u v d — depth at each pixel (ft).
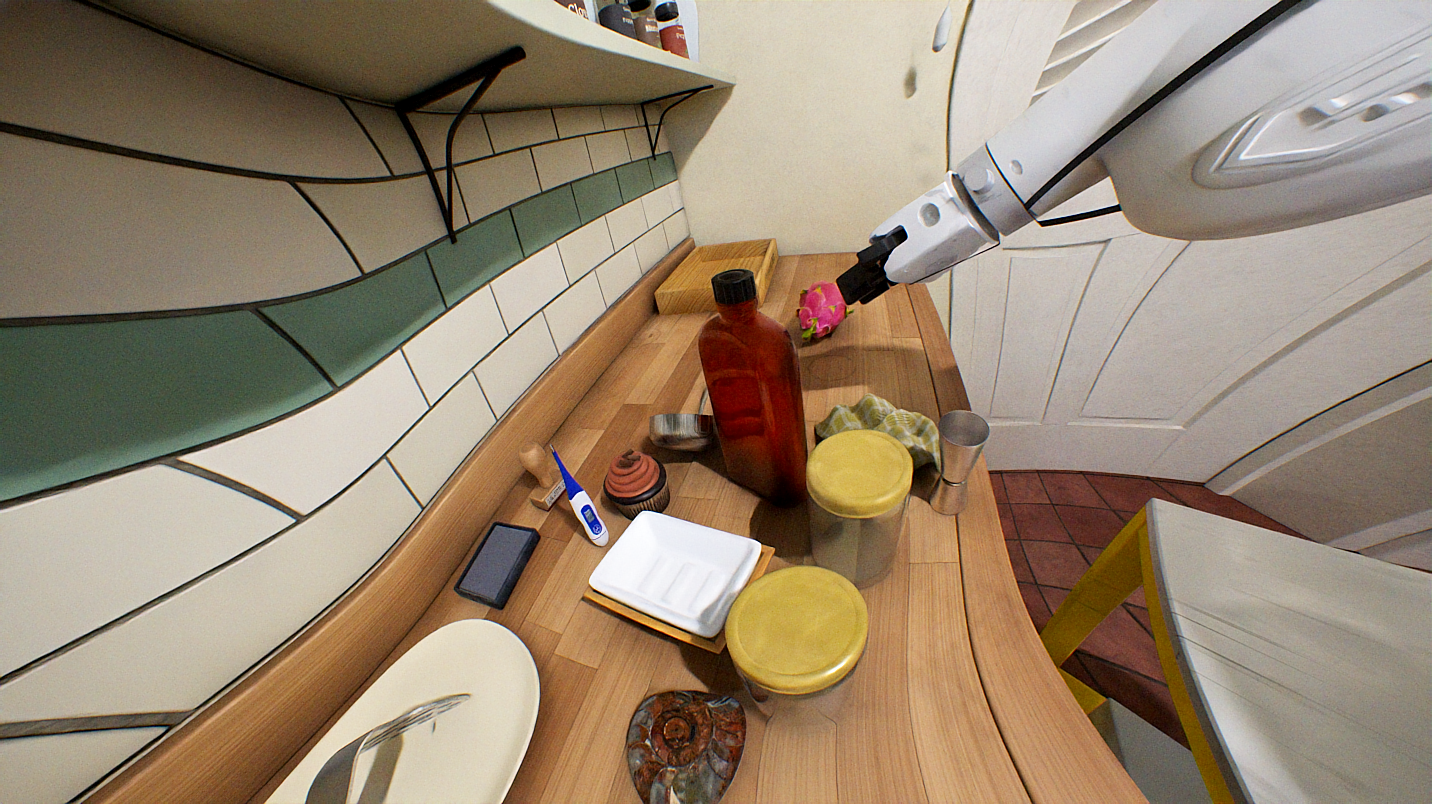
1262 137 0.601
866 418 1.438
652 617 0.947
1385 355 3.106
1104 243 2.964
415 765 0.812
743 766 0.703
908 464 0.883
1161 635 1.290
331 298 0.949
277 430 0.862
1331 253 2.847
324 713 0.947
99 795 0.802
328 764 0.690
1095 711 2.102
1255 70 0.623
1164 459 3.822
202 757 0.839
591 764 0.750
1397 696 1.172
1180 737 2.637
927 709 0.718
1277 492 3.573
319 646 0.918
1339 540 3.419
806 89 2.592
